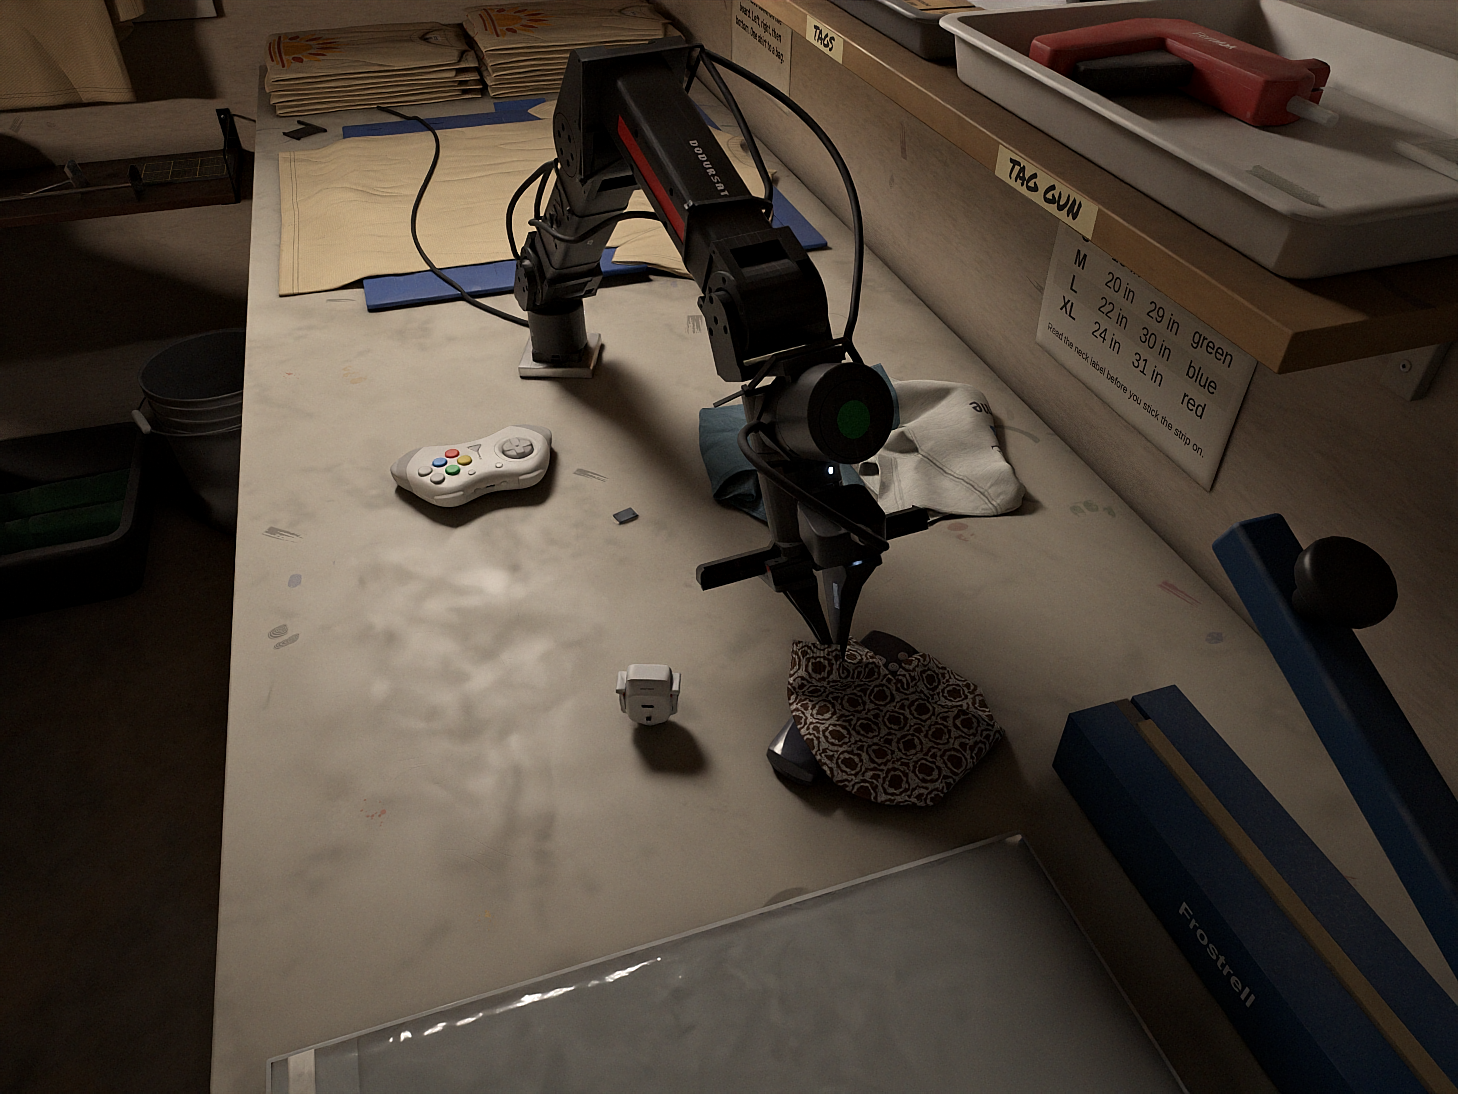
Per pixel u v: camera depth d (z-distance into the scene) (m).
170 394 2.268
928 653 0.824
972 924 0.631
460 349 1.184
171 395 2.272
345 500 0.968
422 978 0.616
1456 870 0.471
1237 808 0.639
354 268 1.312
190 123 2.075
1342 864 0.681
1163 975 0.622
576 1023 0.583
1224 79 0.584
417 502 0.967
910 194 1.271
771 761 0.728
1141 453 0.949
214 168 2.030
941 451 1.000
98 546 2.044
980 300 1.164
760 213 0.701
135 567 2.163
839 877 0.670
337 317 1.239
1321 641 0.520
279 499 0.968
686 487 0.988
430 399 1.103
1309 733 0.765
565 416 1.080
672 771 0.734
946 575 0.895
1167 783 0.653
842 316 1.252
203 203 1.936
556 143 0.837
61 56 1.817
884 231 1.359
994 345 1.155
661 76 0.751
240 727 0.761
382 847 0.684
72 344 2.265
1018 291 1.088
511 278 1.300
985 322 1.163
